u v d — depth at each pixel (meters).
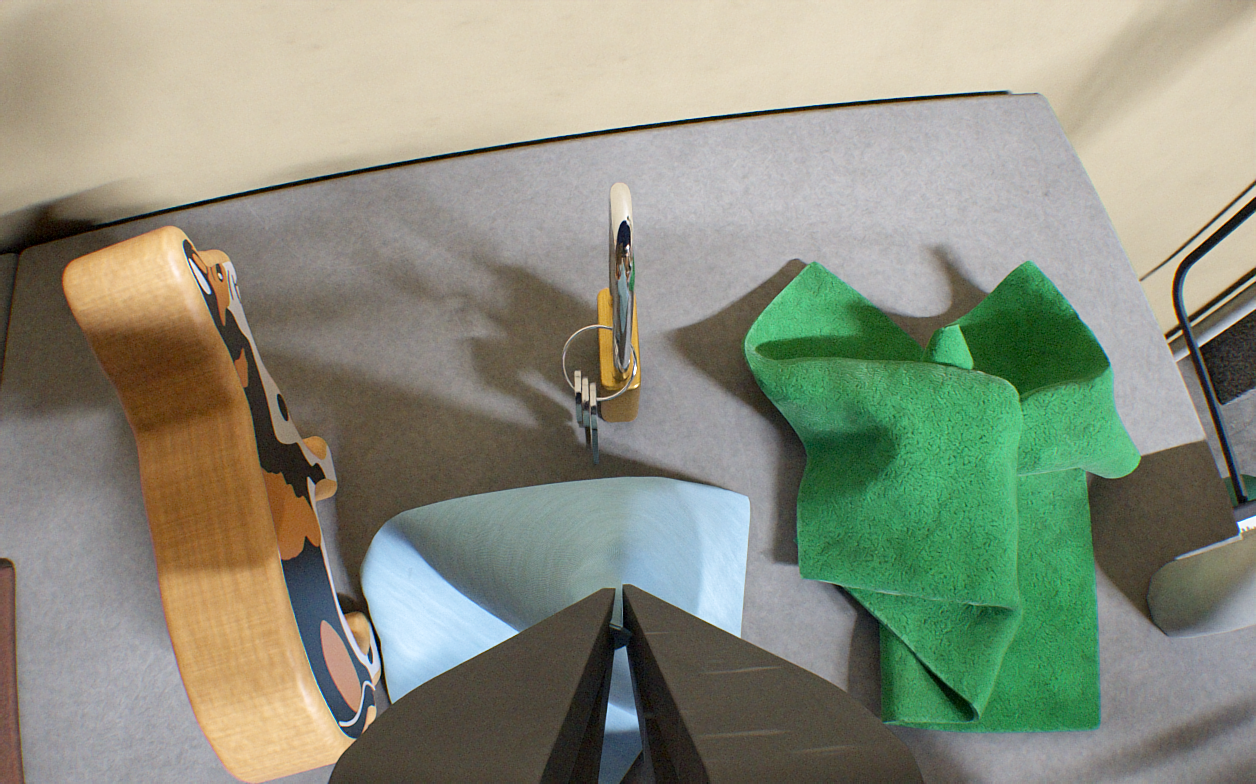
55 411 0.295
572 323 0.316
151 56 0.265
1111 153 0.468
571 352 0.311
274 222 0.331
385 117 0.330
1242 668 0.267
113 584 0.270
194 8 0.251
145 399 0.198
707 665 0.095
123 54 0.259
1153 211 0.560
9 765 0.235
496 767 0.068
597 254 0.328
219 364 0.201
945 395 0.265
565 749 0.081
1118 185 0.510
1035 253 0.336
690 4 0.304
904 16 0.328
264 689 0.184
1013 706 0.258
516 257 0.327
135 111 0.287
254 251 0.325
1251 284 0.750
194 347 0.196
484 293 0.320
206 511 0.195
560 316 0.317
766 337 0.305
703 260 0.329
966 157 0.355
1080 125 0.432
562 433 0.298
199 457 0.199
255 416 0.212
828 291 0.319
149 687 0.256
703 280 0.325
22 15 0.227
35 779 0.239
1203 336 0.838
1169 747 0.256
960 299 0.325
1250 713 0.260
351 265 0.324
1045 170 0.355
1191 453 0.302
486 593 0.191
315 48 0.284
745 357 0.287
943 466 0.260
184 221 0.331
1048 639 0.267
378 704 0.259
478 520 0.202
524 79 0.327
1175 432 0.305
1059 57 0.369
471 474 0.291
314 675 0.191
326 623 0.216
